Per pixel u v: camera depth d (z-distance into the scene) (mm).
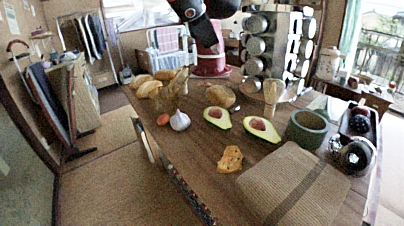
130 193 907
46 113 893
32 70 788
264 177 209
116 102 2110
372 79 1333
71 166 1082
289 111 424
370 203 629
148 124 410
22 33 948
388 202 583
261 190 193
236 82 635
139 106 504
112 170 1071
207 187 243
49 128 1156
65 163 1106
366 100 1274
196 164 287
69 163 1110
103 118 1746
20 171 573
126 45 2819
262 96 468
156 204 846
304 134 280
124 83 2659
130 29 2807
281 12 325
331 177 191
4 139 527
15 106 696
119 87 2647
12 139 599
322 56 1230
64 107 1284
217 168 266
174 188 945
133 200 864
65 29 2005
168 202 858
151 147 871
